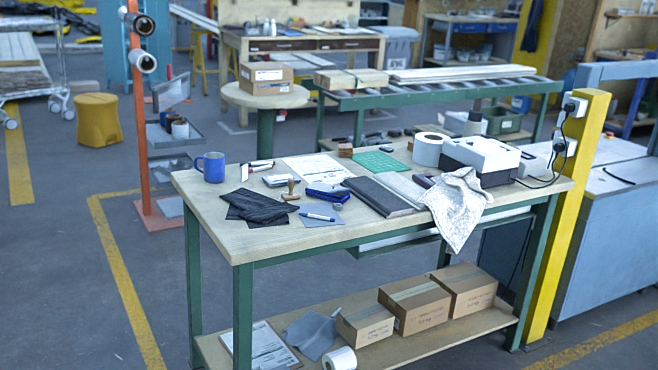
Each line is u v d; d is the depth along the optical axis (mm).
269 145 3786
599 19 5689
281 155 4800
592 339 2715
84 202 3700
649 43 6333
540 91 4631
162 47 6274
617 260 2726
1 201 3627
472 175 2018
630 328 2822
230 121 5609
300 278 3034
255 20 5704
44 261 3010
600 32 5810
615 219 2557
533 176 2223
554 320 2732
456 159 2139
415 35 6183
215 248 3266
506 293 3041
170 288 2861
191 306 2198
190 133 3470
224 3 5475
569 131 2253
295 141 5173
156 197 3822
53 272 2920
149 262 3075
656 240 2861
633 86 6505
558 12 6326
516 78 4733
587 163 2295
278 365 2108
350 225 1725
